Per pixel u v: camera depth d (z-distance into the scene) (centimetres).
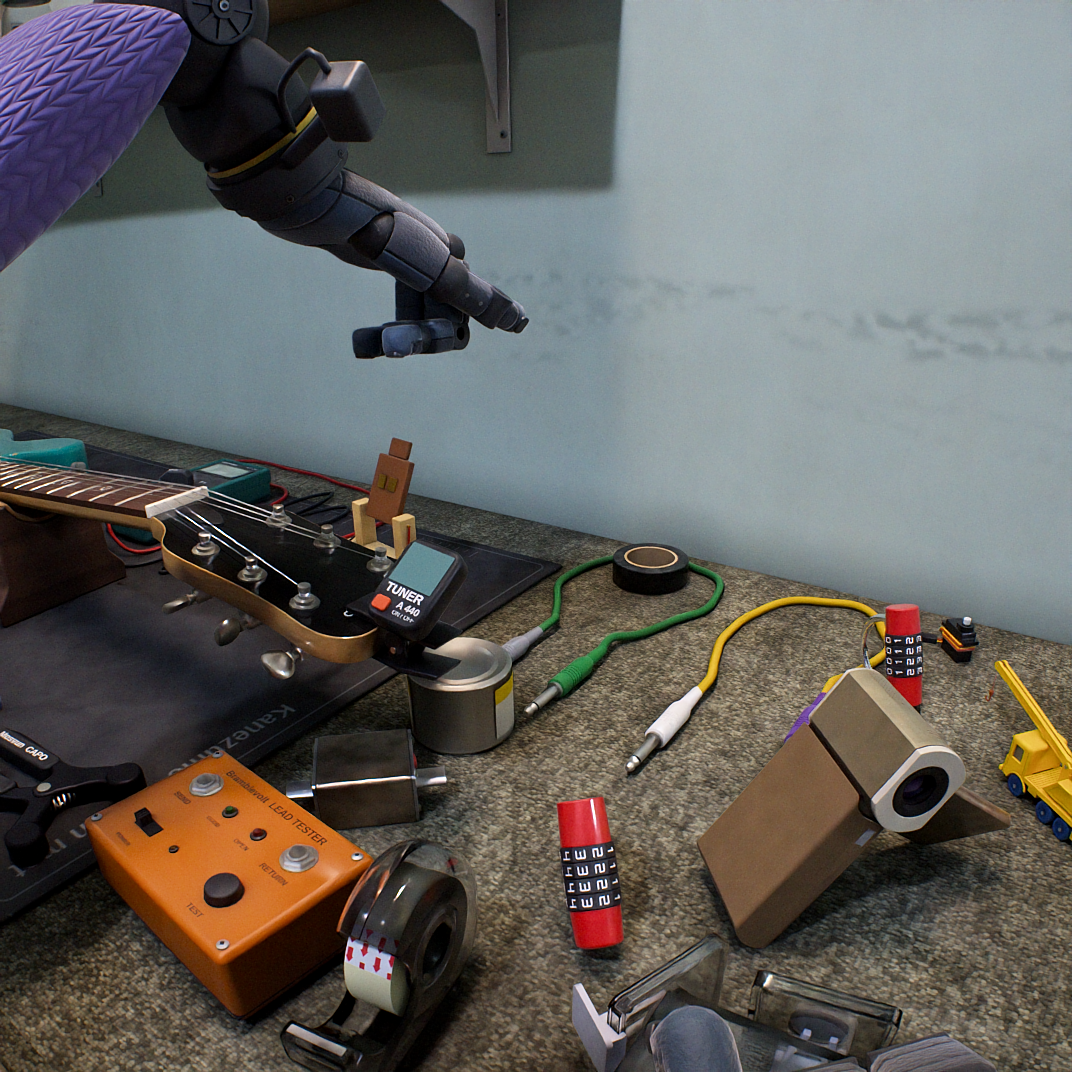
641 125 61.8
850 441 61.4
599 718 50.6
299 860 33.2
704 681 52.1
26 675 54.8
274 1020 31.0
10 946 33.5
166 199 96.2
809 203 57.0
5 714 50.3
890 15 49.0
